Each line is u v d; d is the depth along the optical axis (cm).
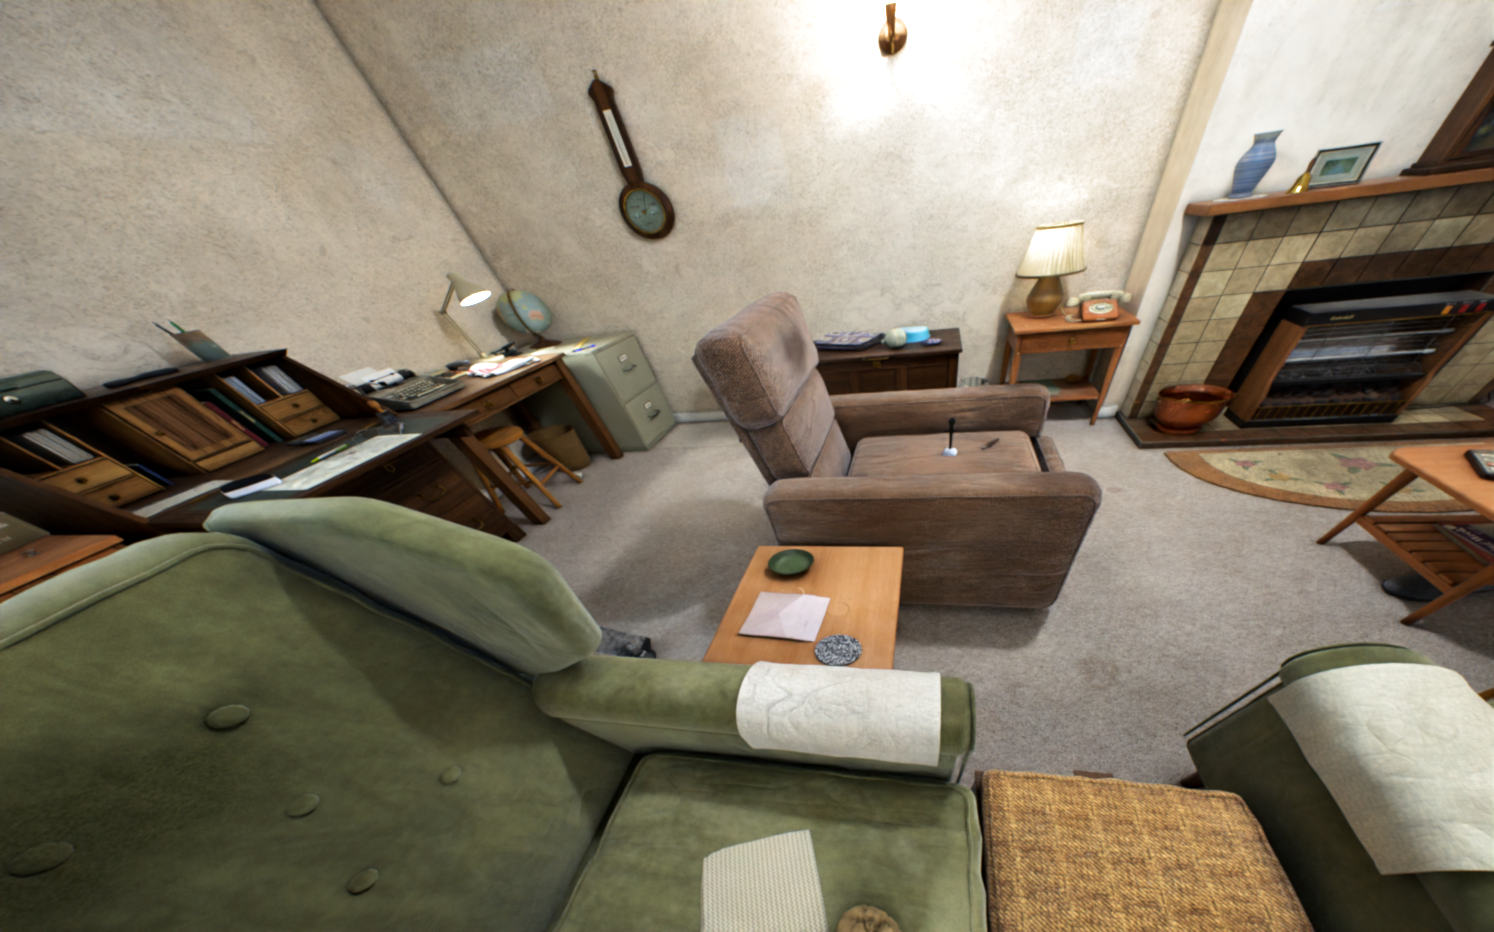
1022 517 106.4
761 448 118.3
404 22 177.2
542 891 67.3
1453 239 159.2
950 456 143.0
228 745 41.4
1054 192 192.0
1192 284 180.2
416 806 54.0
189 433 134.1
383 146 199.4
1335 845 58.6
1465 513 154.0
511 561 48.8
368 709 50.8
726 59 173.6
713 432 294.6
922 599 139.8
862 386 228.2
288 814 44.1
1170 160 176.5
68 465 117.9
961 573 126.2
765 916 56.5
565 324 269.8
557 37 174.9
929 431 161.8
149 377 131.1
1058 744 109.3
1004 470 132.8
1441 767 48.3
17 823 32.2
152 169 140.8
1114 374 224.7
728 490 230.2
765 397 103.7
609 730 75.7
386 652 53.4
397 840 52.1
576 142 200.0
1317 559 145.8
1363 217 157.8
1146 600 141.0
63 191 126.6
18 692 33.1
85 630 36.1
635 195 211.0
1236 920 58.5
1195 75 160.9
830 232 214.4
